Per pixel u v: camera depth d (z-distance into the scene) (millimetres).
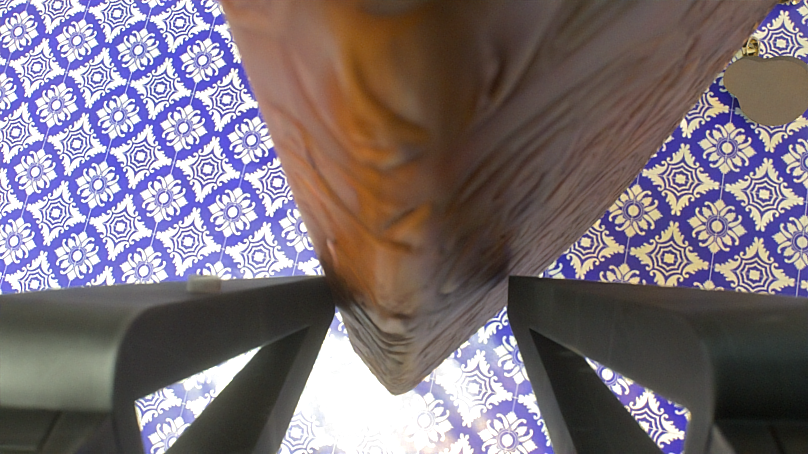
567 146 70
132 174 496
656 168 451
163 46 514
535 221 96
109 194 495
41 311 57
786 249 430
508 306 128
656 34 61
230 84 500
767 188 439
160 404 460
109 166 499
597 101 64
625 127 89
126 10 524
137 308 57
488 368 438
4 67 528
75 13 529
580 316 82
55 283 486
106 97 511
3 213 503
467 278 93
